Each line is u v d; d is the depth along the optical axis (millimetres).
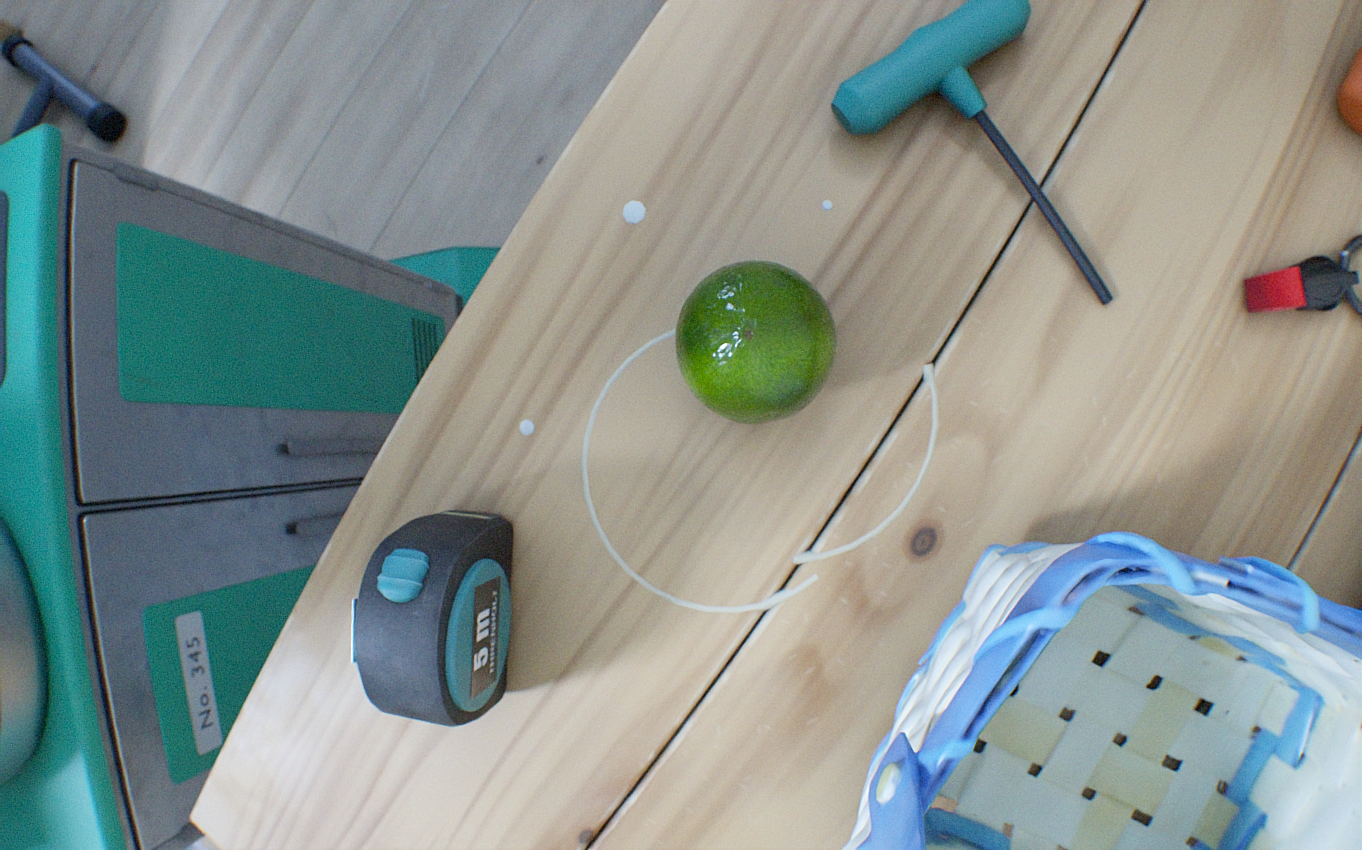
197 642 416
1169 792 251
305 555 536
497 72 1111
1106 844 253
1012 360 269
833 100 269
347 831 324
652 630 296
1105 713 257
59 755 328
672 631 294
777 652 286
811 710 283
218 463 457
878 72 260
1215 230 252
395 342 699
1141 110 258
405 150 1141
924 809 158
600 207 301
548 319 305
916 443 277
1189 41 253
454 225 1122
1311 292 236
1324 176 241
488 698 278
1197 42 252
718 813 290
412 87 1140
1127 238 260
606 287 300
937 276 275
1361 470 239
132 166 401
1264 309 246
